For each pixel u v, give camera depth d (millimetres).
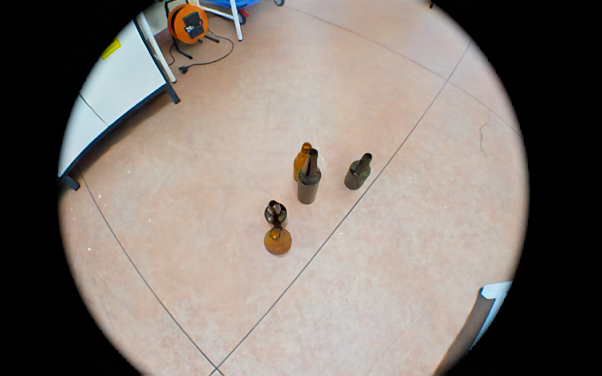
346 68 1035
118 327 569
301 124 884
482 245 668
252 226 709
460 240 679
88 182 785
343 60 1063
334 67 1037
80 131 640
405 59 1080
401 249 672
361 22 1242
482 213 717
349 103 932
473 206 729
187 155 827
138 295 615
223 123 891
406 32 1210
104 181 785
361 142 844
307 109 918
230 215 725
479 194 748
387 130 870
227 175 788
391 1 1428
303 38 1151
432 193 752
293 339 573
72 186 738
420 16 1338
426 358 536
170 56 1115
